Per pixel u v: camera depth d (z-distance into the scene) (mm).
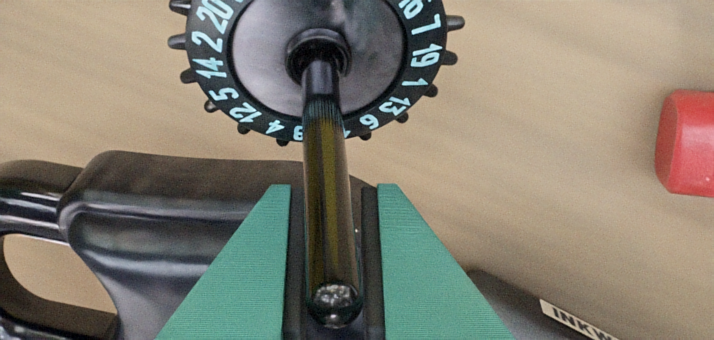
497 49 244
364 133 188
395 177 251
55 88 249
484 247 254
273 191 166
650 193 250
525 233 253
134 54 247
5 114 251
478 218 253
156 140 251
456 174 250
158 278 187
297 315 142
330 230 146
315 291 140
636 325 257
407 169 251
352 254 144
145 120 250
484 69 245
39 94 250
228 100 181
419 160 250
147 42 246
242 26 172
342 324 140
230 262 150
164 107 249
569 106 246
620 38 243
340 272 141
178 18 245
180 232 189
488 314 139
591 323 257
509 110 247
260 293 144
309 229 147
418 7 173
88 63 248
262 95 180
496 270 255
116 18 245
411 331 137
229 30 172
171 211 189
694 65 243
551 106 246
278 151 251
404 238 155
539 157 249
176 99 249
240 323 138
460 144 249
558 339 241
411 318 139
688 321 256
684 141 229
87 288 259
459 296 143
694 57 243
